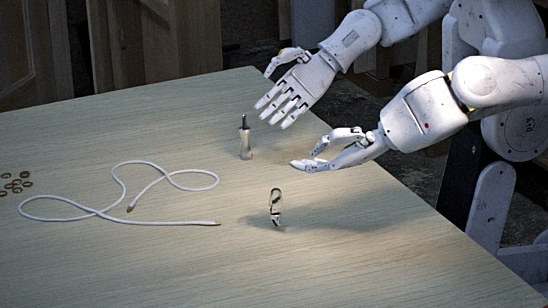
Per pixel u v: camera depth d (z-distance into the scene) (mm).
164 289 1730
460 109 1721
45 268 1796
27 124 2349
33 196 2036
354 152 1769
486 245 2155
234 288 1728
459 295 1687
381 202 1976
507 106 1747
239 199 2003
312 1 4689
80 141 2258
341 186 2039
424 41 4366
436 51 3778
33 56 4155
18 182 2092
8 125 2348
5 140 2276
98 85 3539
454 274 1744
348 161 1776
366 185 2039
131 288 1735
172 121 2338
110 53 3444
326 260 1798
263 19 5123
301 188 2036
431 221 1906
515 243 3359
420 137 1722
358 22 2114
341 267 1776
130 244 1863
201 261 1806
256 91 2478
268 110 2116
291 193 2019
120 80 3323
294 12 4670
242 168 2120
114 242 1871
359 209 1955
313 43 4761
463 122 1709
